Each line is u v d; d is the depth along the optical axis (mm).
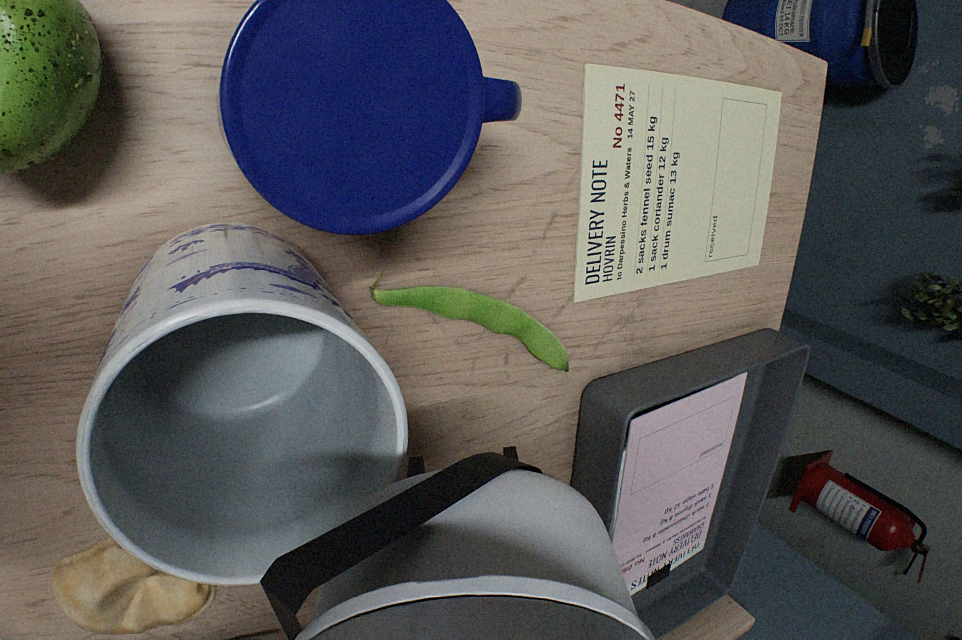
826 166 1531
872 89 1340
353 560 92
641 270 362
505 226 298
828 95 1474
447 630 69
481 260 298
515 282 315
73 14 131
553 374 356
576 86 289
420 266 281
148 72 187
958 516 1238
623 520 435
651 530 466
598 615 78
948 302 1140
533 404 357
